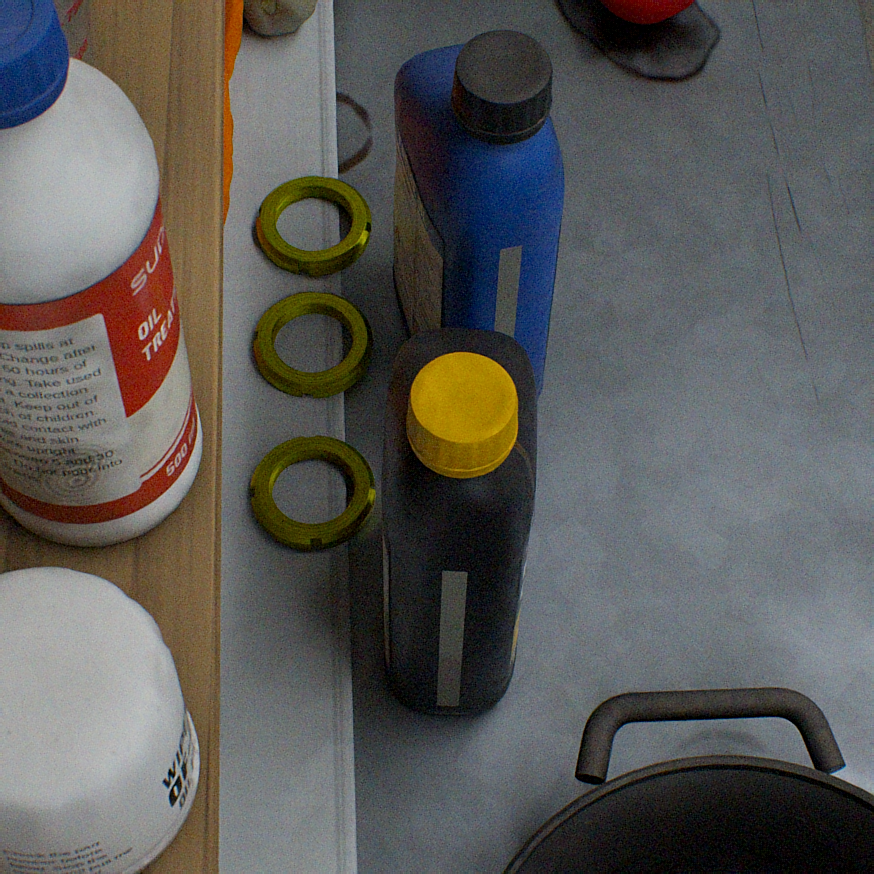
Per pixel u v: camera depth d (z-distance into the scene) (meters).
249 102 1.083
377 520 0.960
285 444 0.967
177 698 0.549
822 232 1.048
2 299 0.505
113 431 0.568
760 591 0.944
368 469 0.962
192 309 0.671
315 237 1.040
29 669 0.528
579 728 0.909
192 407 0.611
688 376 1.003
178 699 0.550
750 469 0.977
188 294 0.674
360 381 0.999
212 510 0.634
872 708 0.915
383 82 1.094
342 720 0.907
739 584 0.946
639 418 0.990
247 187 1.055
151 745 0.527
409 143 0.869
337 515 0.959
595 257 1.038
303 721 0.906
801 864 0.856
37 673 0.528
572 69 1.101
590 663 0.925
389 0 1.123
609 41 1.111
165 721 0.531
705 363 1.007
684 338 1.014
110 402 0.555
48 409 0.550
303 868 0.872
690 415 0.992
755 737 0.908
